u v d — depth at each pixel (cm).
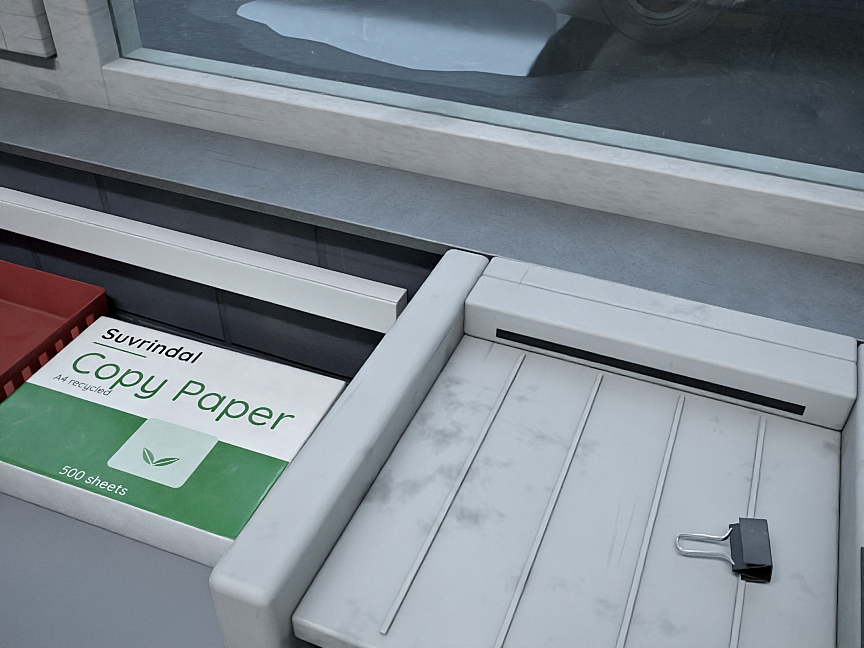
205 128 88.4
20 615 67.9
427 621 45.5
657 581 47.6
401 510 51.6
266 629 44.2
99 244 87.6
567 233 71.9
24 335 96.4
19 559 72.3
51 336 87.0
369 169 81.1
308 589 47.1
